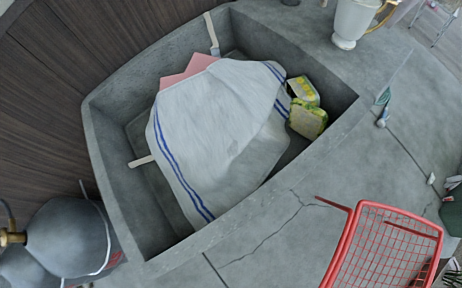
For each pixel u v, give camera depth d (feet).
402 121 2.915
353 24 0.813
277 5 1.333
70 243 1.285
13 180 1.257
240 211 0.775
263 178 1.246
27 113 1.034
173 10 1.280
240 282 2.539
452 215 1.587
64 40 0.914
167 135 1.298
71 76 1.142
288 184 0.777
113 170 1.089
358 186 2.732
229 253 2.785
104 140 1.214
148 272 0.725
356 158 2.926
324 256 2.424
